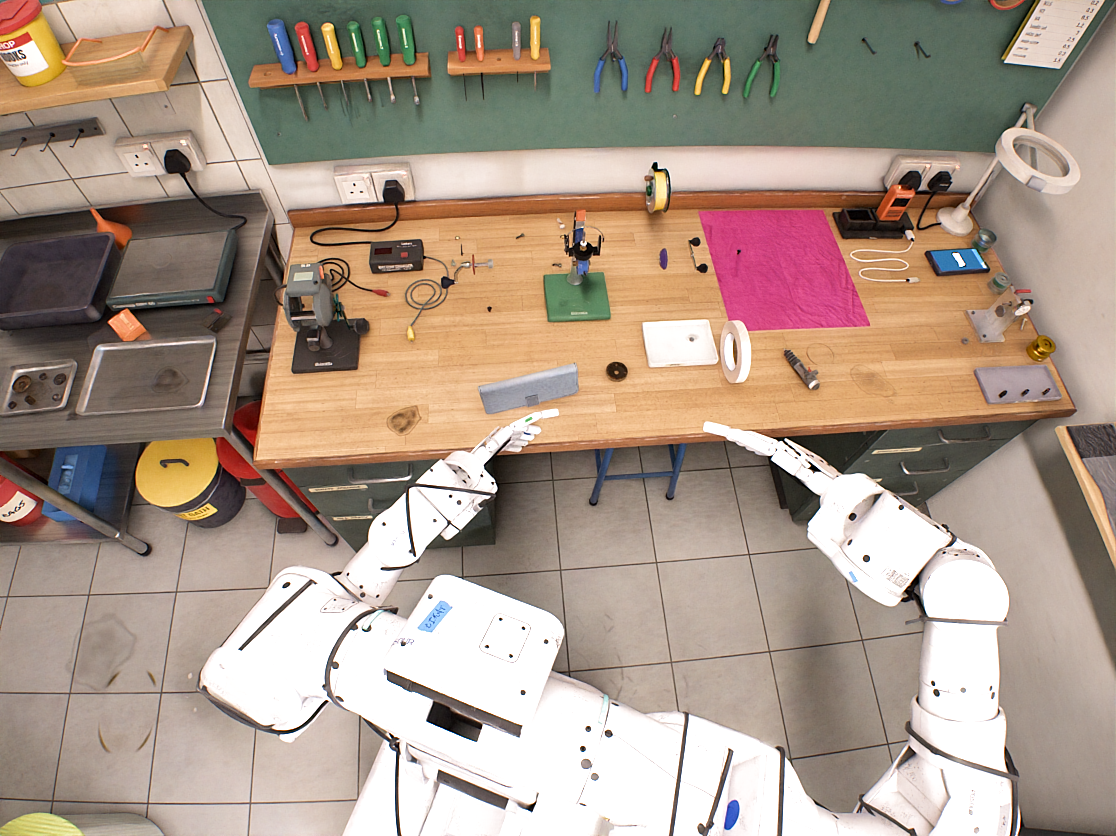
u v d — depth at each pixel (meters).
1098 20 1.101
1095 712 1.286
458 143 1.319
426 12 1.060
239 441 1.294
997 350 1.378
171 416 1.172
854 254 1.503
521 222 1.517
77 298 1.304
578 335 1.359
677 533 1.983
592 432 1.247
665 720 0.616
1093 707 1.292
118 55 0.919
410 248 1.416
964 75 1.229
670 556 1.947
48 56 0.941
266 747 1.649
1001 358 1.367
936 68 1.214
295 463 1.208
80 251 1.340
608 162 1.432
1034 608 1.488
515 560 1.929
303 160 1.315
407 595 1.867
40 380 1.201
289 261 1.444
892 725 1.714
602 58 1.147
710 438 1.263
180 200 1.378
